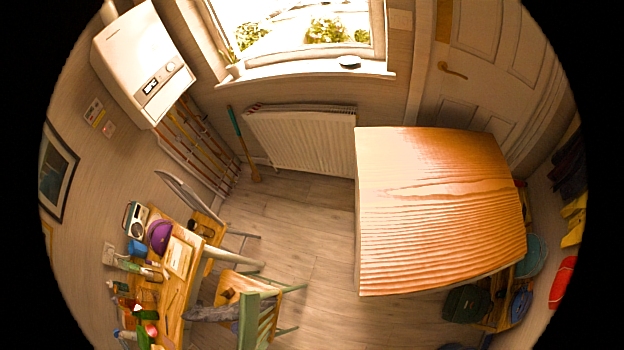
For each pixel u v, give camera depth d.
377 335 0.849
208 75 0.847
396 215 0.506
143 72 0.457
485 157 0.507
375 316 0.930
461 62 0.452
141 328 0.366
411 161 0.580
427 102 0.733
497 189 0.434
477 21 0.234
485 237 0.381
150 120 0.605
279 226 1.401
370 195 0.555
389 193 0.544
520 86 0.303
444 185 0.509
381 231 0.494
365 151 0.637
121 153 0.614
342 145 1.005
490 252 0.350
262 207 1.513
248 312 0.375
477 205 0.440
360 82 0.714
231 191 1.668
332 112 0.860
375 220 0.514
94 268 0.332
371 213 0.527
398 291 0.398
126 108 0.525
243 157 1.713
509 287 0.400
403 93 0.681
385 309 0.940
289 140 1.105
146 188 0.842
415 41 0.432
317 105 0.873
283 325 1.006
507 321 0.276
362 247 0.485
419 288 0.384
